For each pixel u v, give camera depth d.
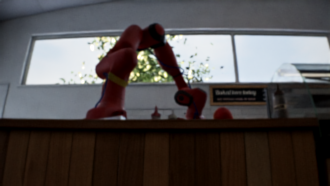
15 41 4.633
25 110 4.132
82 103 4.127
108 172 1.122
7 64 4.465
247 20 4.539
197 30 4.565
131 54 1.414
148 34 1.666
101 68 1.488
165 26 4.564
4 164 1.152
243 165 1.105
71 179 1.117
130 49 1.430
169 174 1.109
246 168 1.101
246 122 1.146
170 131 1.174
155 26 1.656
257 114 3.919
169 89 4.141
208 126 1.148
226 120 1.154
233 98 4.021
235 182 1.081
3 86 4.311
